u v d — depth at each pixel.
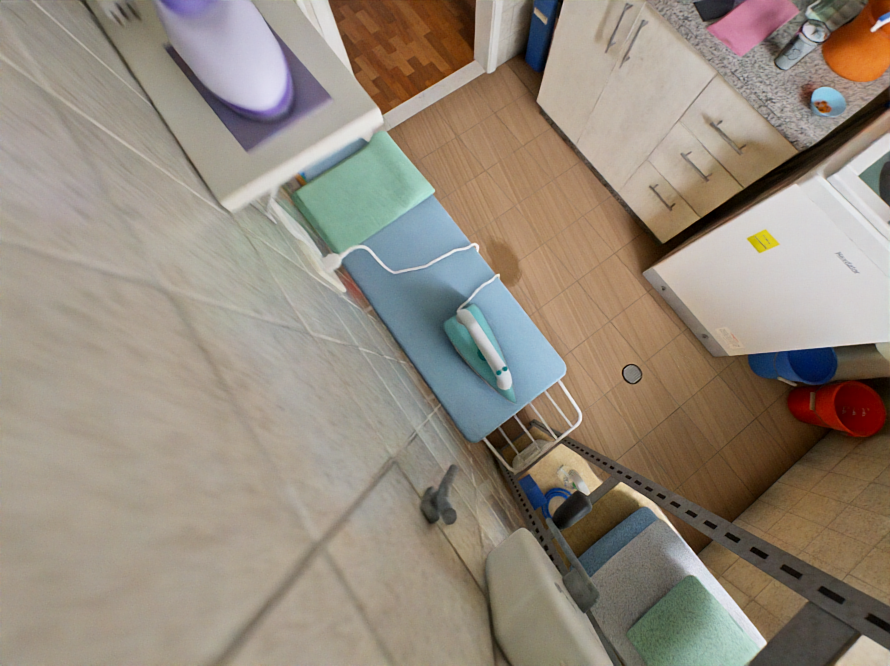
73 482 0.077
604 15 1.243
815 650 0.285
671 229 1.586
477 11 1.756
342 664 0.110
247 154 0.315
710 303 1.475
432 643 0.163
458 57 2.021
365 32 2.040
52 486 0.073
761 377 1.697
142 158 0.226
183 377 0.129
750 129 1.076
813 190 0.918
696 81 1.122
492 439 1.611
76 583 0.067
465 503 0.420
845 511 1.288
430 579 0.204
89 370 0.098
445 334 0.813
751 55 0.990
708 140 1.204
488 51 1.875
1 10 0.187
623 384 1.675
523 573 0.258
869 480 1.330
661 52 1.158
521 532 0.316
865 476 1.354
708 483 1.596
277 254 0.386
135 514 0.084
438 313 0.823
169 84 0.327
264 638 0.093
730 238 1.209
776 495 1.537
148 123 0.282
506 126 1.939
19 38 0.184
